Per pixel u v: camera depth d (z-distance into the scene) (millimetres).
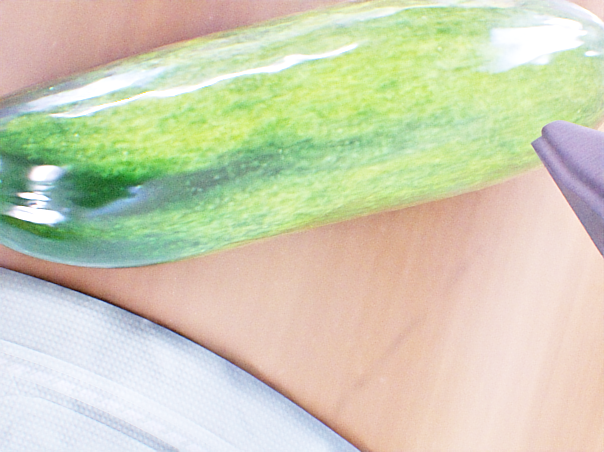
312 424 262
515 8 249
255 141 229
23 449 245
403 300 269
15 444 245
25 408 245
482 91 242
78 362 248
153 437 252
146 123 224
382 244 268
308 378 263
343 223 266
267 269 261
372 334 267
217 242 235
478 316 274
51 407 247
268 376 260
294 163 232
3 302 244
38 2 249
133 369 251
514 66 244
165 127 225
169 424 253
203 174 227
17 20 247
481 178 250
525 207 278
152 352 252
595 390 282
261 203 233
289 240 262
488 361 275
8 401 244
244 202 231
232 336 258
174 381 254
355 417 266
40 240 226
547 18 250
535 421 278
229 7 260
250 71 231
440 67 239
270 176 231
